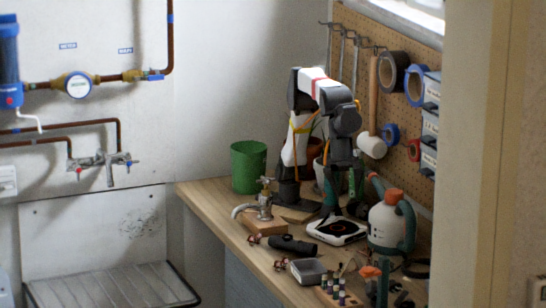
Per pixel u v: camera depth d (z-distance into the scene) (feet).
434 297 6.716
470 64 6.111
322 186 12.967
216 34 13.029
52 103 12.536
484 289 6.363
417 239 11.956
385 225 11.507
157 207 13.339
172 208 13.453
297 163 12.291
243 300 11.914
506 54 5.979
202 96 13.184
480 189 6.168
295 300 10.748
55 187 12.820
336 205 12.284
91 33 12.464
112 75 12.459
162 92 12.938
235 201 12.794
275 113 13.564
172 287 13.414
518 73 6.038
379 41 12.296
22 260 12.951
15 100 12.009
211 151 13.418
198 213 12.667
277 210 12.461
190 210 13.380
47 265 13.072
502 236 6.303
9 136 12.474
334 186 10.989
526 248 6.400
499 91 6.029
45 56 12.362
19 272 13.023
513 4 5.908
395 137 11.886
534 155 6.239
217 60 13.122
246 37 13.165
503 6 5.891
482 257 6.296
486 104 6.027
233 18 13.045
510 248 6.345
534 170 6.268
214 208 12.618
